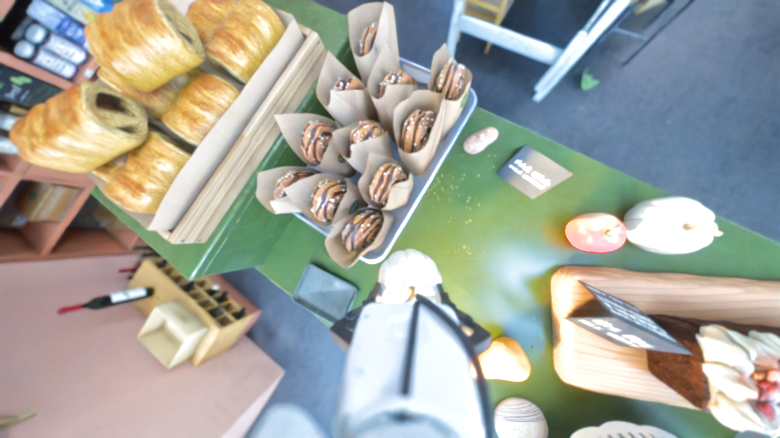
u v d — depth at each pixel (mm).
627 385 302
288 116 273
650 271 349
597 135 1232
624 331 266
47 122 194
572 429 336
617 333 280
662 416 322
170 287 1146
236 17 239
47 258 1126
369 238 304
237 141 272
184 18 233
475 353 132
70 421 720
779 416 210
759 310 291
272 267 450
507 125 415
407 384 104
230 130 263
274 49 255
